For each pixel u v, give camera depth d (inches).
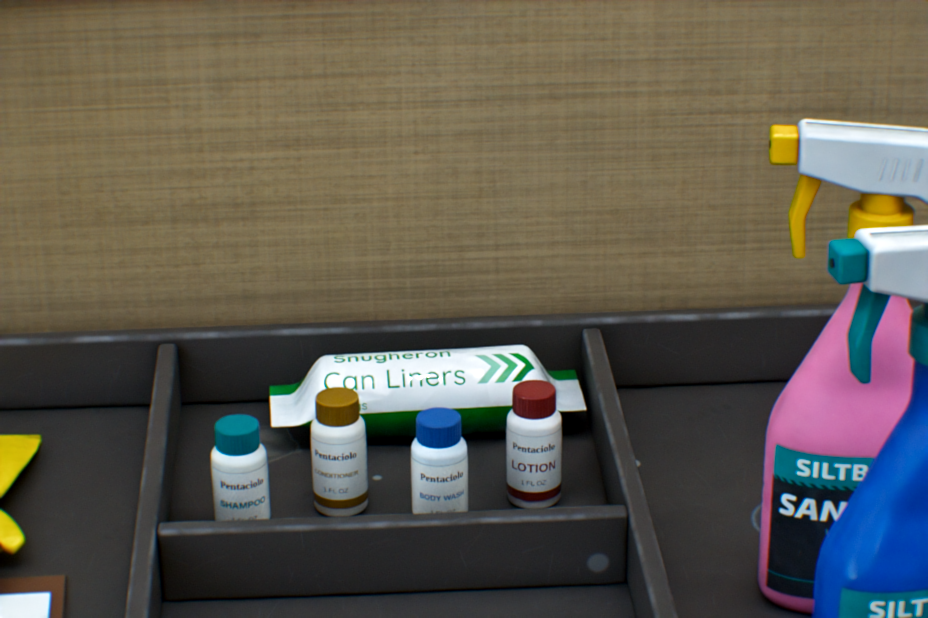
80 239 57.55
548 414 51.40
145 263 57.94
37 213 57.17
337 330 56.56
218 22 55.42
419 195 57.67
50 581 49.26
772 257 59.02
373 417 54.36
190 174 57.02
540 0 55.73
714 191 58.15
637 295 59.22
